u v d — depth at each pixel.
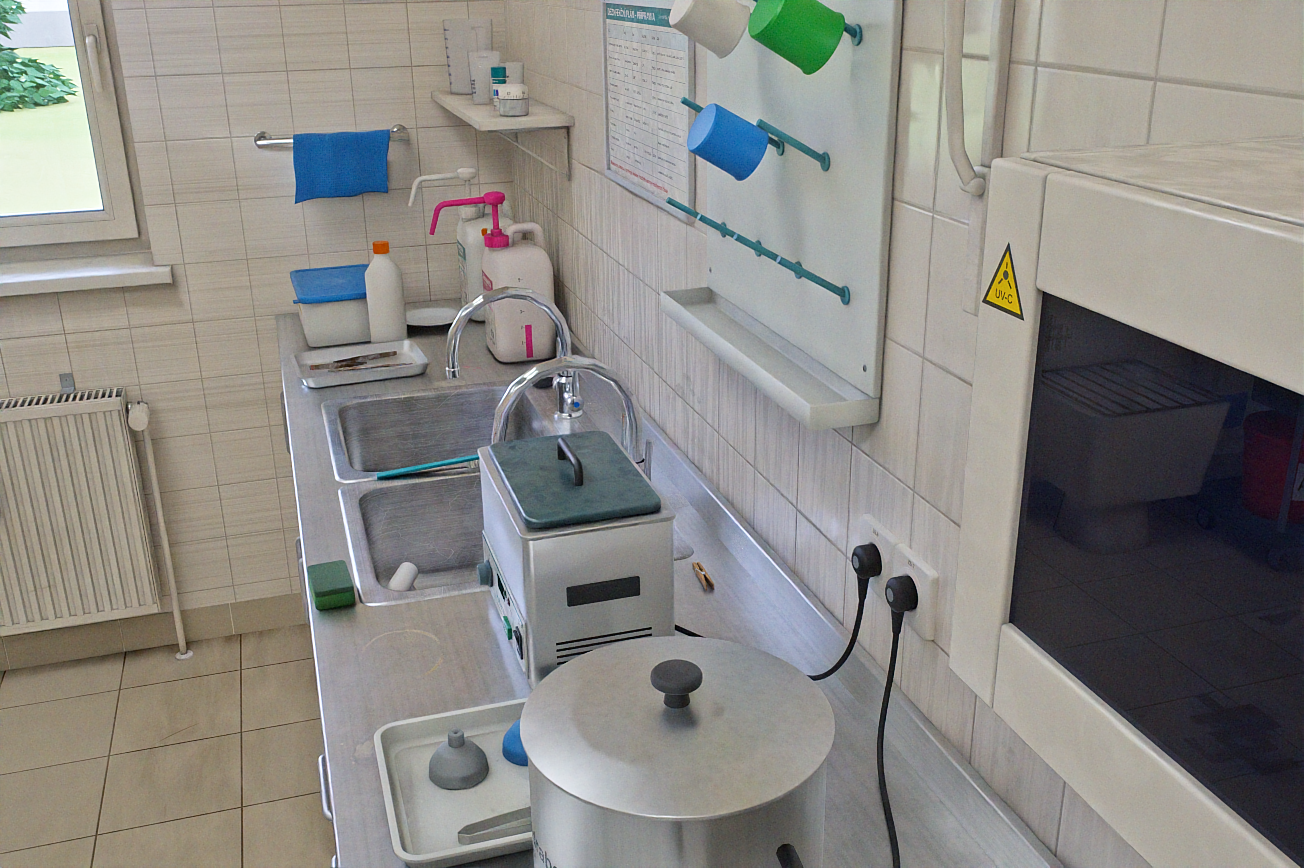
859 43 1.291
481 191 3.228
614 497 1.489
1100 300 0.568
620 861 0.913
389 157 3.130
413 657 1.597
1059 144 1.013
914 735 1.352
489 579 1.663
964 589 0.718
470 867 1.224
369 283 2.801
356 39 3.011
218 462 3.266
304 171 2.996
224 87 2.960
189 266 3.076
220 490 3.294
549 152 2.796
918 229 1.250
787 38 1.246
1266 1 0.791
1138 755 0.581
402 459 2.598
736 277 1.720
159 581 3.290
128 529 3.136
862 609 1.434
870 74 1.278
